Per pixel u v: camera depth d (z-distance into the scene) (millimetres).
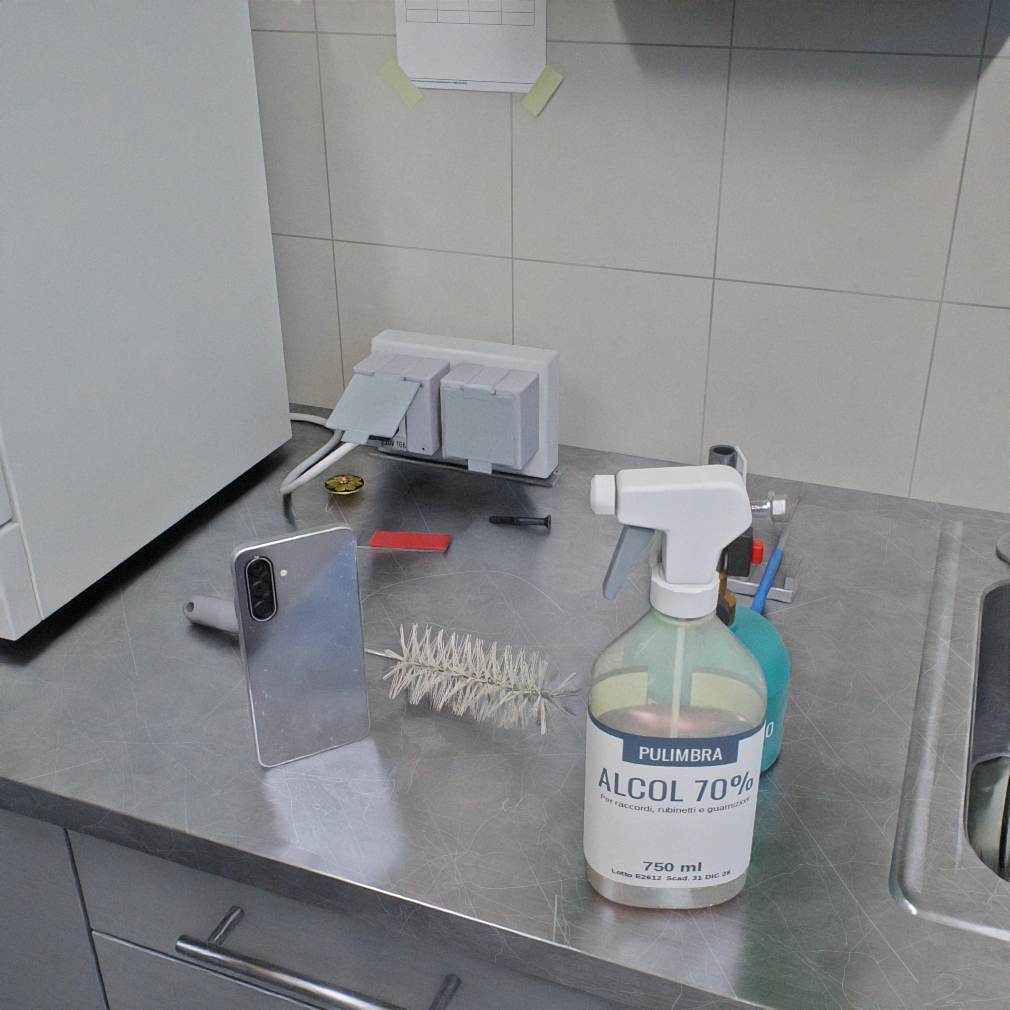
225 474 1106
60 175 846
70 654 889
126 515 979
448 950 738
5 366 827
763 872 686
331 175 1188
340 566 731
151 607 947
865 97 975
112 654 888
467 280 1183
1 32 776
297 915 779
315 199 1207
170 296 986
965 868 685
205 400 1057
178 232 982
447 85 1101
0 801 778
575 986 650
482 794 747
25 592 883
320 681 760
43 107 821
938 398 1061
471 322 1202
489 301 1184
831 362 1083
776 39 981
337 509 1096
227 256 1052
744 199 1048
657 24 1011
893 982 617
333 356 1283
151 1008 896
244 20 1019
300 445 1224
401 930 684
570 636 906
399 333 1156
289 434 1203
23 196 817
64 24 826
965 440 1069
